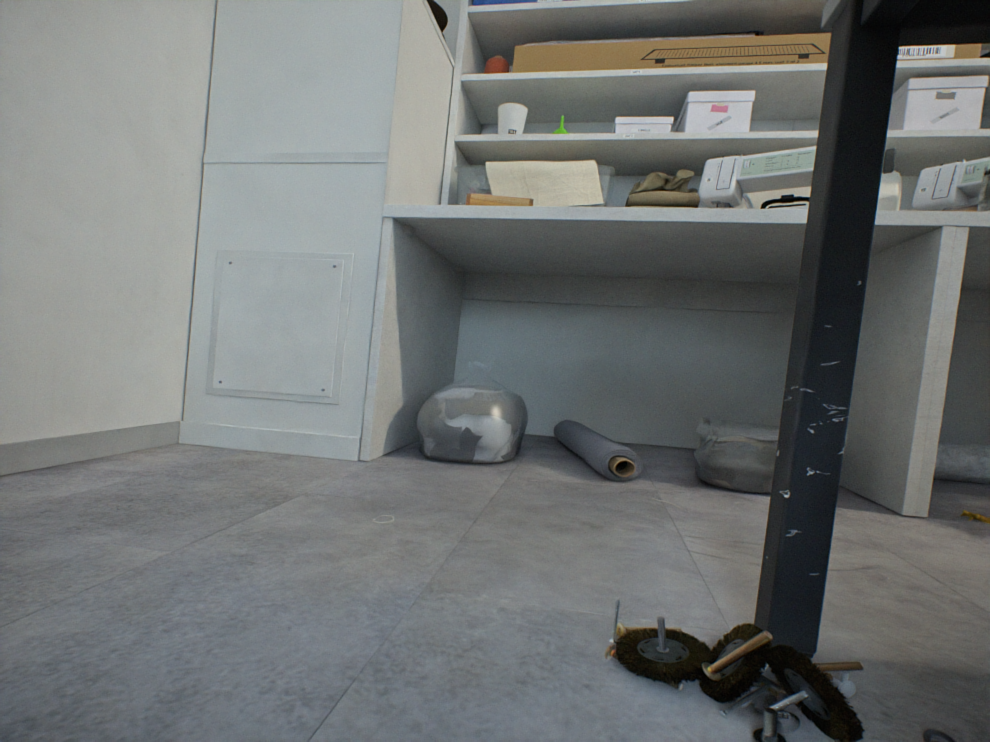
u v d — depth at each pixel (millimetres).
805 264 467
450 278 1707
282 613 501
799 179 1304
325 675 410
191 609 498
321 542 693
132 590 528
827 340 443
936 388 1015
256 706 370
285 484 976
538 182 1476
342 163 1219
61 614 474
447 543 719
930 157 1489
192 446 1276
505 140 1556
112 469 1005
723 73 1451
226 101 1266
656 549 748
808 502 448
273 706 371
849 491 1237
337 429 1237
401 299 1306
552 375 1855
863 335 1255
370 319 1216
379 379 1227
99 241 1046
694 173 1567
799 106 1600
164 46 1141
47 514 733
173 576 565
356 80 1208
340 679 406
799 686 383
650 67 1497
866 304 1257
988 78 1397
